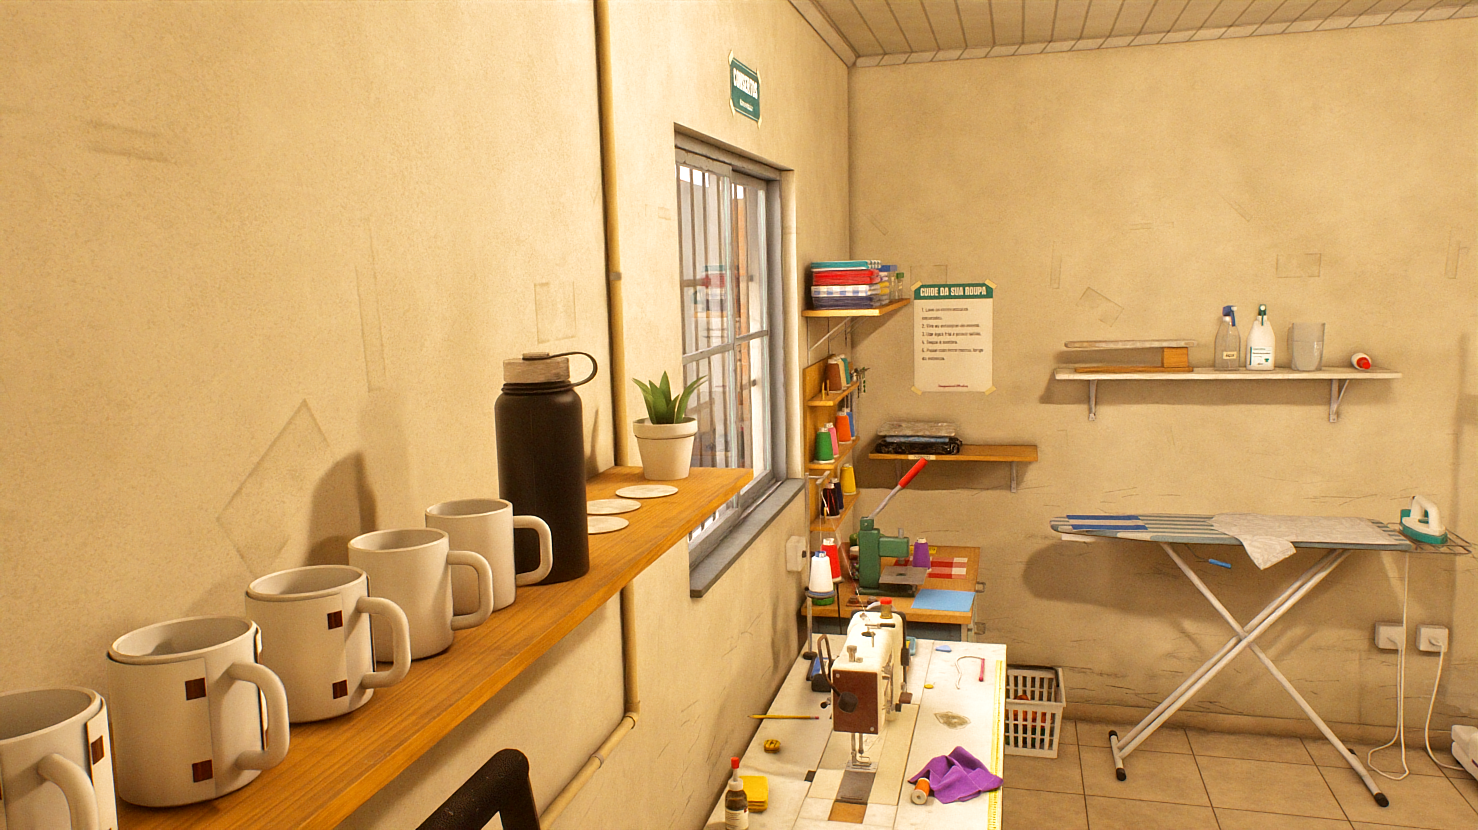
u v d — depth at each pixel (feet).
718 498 5.129
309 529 3.450
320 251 3.495
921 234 14.125
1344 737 13.720
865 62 13.940
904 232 14.173
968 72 13.722
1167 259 13.467
